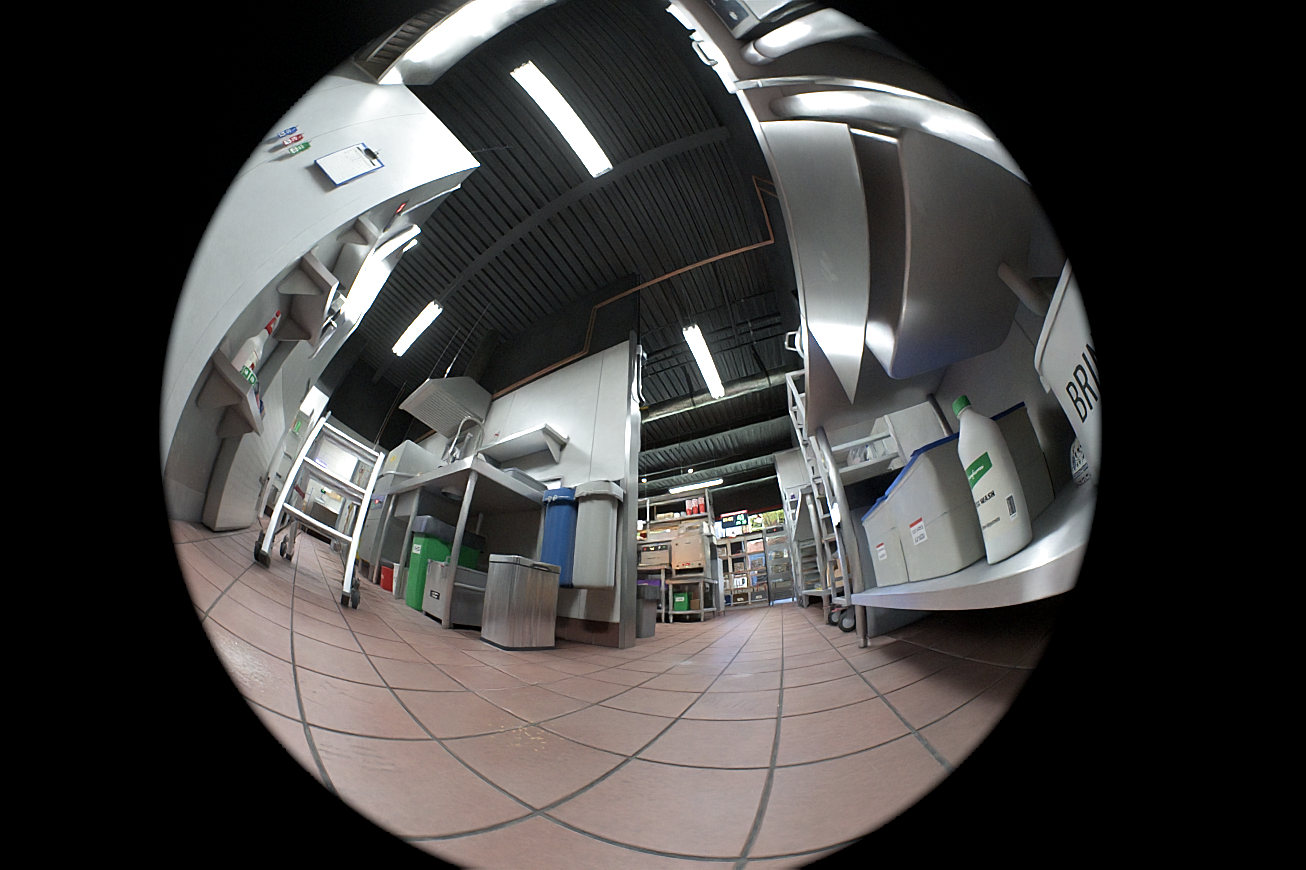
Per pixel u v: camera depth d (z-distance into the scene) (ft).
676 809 0.324
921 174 0.354
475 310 12.465
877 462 3.653
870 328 1.361
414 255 9.391
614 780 0.535
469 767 0.424
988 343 0.847
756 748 0.679
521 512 6.874
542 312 12.860
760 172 5.464
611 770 0.619
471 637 3.112
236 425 0.897
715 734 0.924
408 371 15.804
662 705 1.474
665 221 9.162
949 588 0.555
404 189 2.182
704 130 5.842
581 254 10.534
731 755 0.667
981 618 0.648
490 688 1.422
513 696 1.379
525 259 10.534
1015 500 0.350
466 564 5.290
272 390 1.690
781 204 1.337
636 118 5.632
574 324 10.958
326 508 13.128
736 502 30.975
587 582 4.321
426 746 0.435
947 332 0.939
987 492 0.512
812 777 0.309
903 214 0.568
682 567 11.384
